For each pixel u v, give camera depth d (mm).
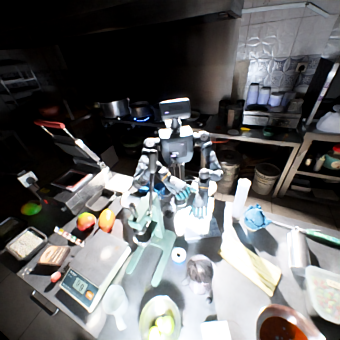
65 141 990
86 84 3027
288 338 528
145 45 2201
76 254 828
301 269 657
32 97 3795
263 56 1748
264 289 649
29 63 3330
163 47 2126
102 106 2502
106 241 799
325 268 698
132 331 589
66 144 1002
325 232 818
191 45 1984
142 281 709
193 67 2120
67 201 945
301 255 678
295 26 1537
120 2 1381
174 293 666
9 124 3646
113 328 600
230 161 1921
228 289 663
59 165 3116
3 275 1605
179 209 1003
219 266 732
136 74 2502
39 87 3546
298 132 1779
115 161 2933
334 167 1661
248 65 1844
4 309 1381
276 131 1770
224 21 1738
